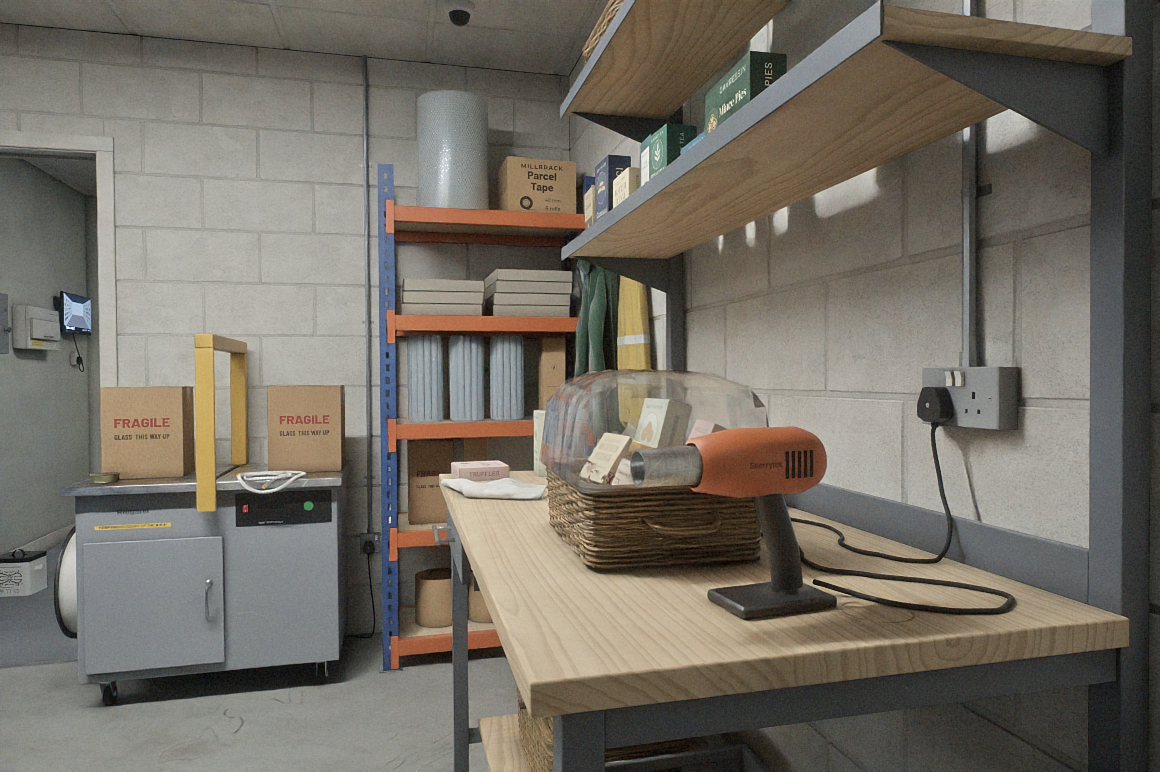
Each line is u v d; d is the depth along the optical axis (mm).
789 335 1556
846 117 953
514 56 3267
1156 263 803
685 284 2113
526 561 1039
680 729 677
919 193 1165
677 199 1391
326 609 2704
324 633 2703
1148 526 800
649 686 653
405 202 3314
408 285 2920
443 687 2733
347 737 2358
